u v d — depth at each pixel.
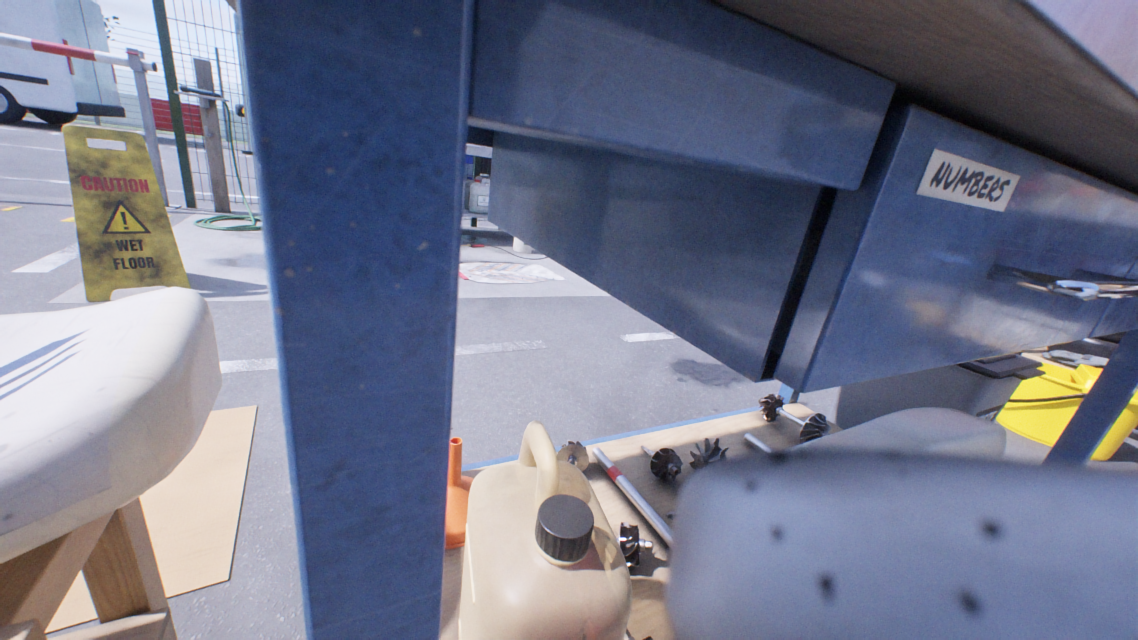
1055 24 0.107
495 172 0.566
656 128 0.119
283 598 0.700
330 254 0.089
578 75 0.104
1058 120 0.178
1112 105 0.150
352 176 0.086
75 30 7.580
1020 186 0.223
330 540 0.115
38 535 0.287
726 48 0.119
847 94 0.148
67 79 7.381
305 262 0.088
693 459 0.881
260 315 1.685
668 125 0.120
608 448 0.874
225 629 0.646
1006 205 0.224
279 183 0.081
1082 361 1.871
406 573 0.132
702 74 0.119
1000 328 0.290
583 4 0.098
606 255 0.337
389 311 0.099
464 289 2.362
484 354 1.646
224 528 0.798
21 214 2.494
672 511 0.734
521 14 0.093
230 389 1.207
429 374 0.110
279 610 0.682
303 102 0.078
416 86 0.085
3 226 2.247
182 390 0.369
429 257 0.099
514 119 0.101
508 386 1.444
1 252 1.909
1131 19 0.124
